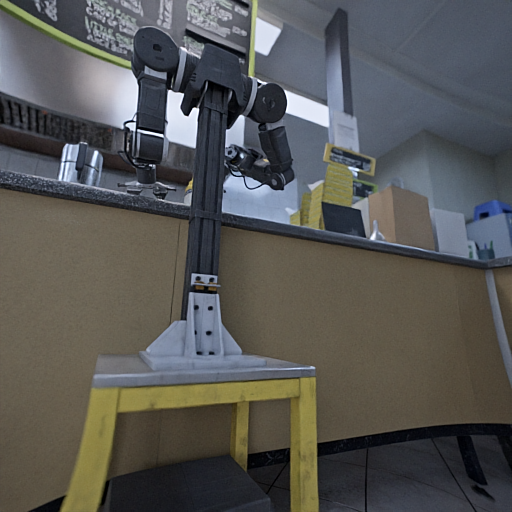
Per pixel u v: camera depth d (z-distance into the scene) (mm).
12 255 665
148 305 760
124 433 680
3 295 645
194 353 537
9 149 2880
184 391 444
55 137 2957
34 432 623
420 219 1376
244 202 3896
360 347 1010
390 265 1153
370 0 2439
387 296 1112
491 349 1301
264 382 502
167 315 774
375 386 1002
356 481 1101
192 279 626
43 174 2994
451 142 3893
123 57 1711
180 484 562
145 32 680
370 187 2148
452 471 1267
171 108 2723
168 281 793
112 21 1718
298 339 918
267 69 2909
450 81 3152
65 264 703
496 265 1347
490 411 1205
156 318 761
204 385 459
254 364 540
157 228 811
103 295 723
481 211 3459
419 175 3662
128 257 765
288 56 2760
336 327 987
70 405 651
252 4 2156
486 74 3128
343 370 962
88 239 735
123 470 667
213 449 751
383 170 4215
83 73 2458
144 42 677
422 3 2493
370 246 1097
